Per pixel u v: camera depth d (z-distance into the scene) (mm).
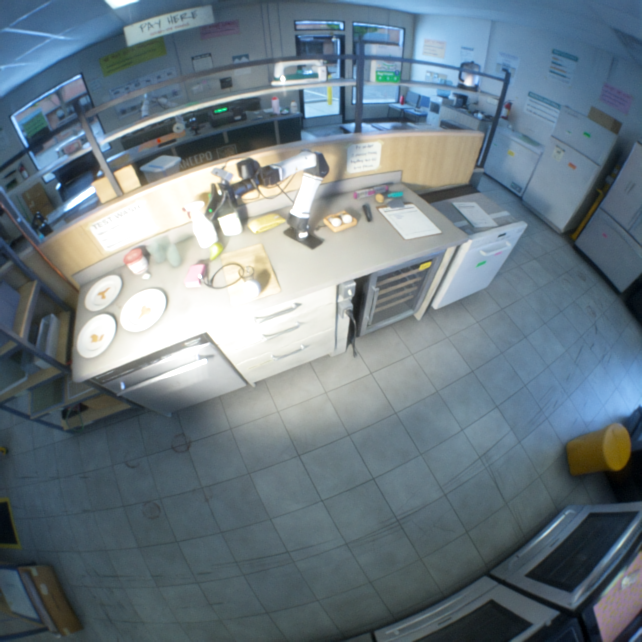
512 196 3191
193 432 1634
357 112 1149
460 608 768
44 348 1071
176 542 1202
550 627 286
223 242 1279
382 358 1905
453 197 1625
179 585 1016
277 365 1632
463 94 3207
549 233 2739
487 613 671
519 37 1670
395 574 1100
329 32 2870
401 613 923
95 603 755
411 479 1446
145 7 1031
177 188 1083
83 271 1128
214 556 1173
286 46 2953
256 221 1307
